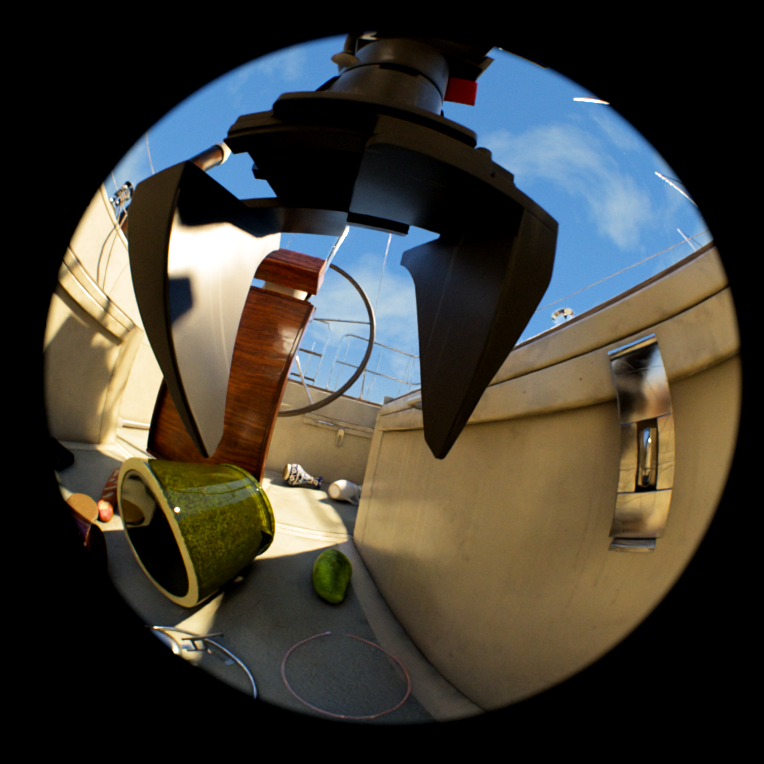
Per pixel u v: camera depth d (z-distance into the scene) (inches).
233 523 6.67
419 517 10.24
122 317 8.62
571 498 3.79
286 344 19.46
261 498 10.58
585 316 4.45
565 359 4.92
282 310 20.08
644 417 2.14
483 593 4.44
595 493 3.16
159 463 4.91
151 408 23.56
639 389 2.39
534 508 4.78
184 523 3.84
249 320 18.38
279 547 12.84
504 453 6.87
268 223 2.84
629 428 2.47
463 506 7.71
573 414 4.71
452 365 2.41
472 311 2.11
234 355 17.03
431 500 9.91
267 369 18.14
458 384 2.26
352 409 66.96
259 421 16.70
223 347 2.06
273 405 16.93
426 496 10.45
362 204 2.22
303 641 3.65
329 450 47.27
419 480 11.69
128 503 2.85
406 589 8.10
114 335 8.10
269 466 40.71
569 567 2.62
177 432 12.69
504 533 5.30
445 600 5.59
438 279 2.88
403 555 9.96
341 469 47.08
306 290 23.59
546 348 5.62
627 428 2.52
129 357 11.60
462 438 9.48
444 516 8.50
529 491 5.24
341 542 17.76
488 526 6.07
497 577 4.46
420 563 8.34
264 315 19.16
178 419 13.04
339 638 4.63
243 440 15.63
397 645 4.62
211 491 6.68
